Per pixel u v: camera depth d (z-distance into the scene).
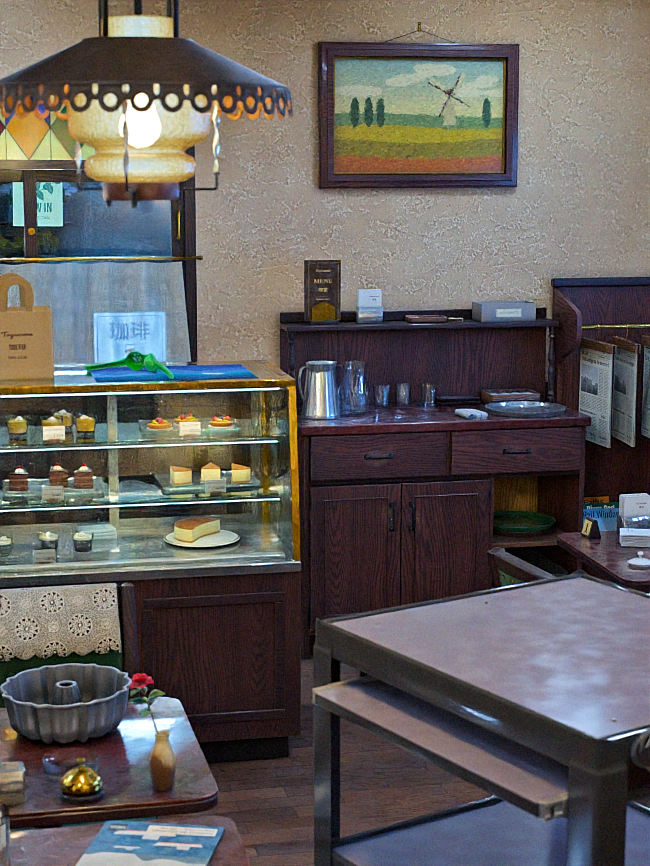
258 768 4.821
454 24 6.091
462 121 6.145
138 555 4.837
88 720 3.178
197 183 5.981
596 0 6.194
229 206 6.021
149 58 2.148
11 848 2.729
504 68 6.140
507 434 5.882
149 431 4.870
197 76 2.123
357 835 2.694
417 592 5.907
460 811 2.807
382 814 4.483
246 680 4.803
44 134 5.892
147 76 2.098
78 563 4.691
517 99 6.167
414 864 2.602
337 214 6.114
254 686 4.812
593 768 2.062
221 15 5.899
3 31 5.745
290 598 4.791
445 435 5.848
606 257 6.375
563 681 2.306
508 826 2.750
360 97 6.046
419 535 5.872
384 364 6.216
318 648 2.592
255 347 6.130
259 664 4.804
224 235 6.035
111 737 3.255
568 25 6.187
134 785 3.005
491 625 2.584
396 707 2.465
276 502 6.242
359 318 6.074
